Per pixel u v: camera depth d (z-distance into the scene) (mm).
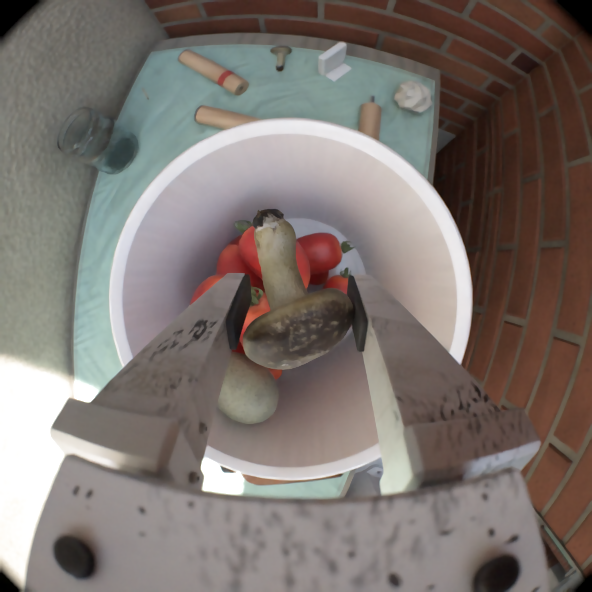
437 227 196
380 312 87
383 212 266
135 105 432
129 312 219
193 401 58
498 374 404
